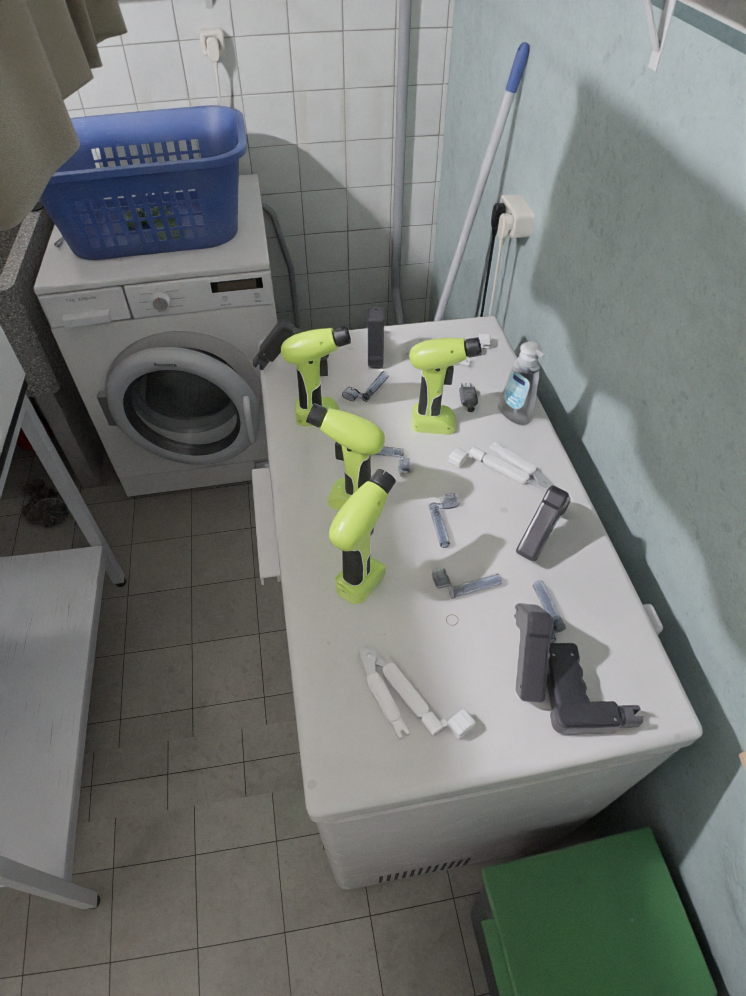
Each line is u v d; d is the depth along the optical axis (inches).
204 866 57.89
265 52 67.16
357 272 90.82
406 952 53.67
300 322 95.69
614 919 41.36
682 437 38.70
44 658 61.50
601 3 39.58
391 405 49.47
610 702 33.01
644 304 40.69
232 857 58.44
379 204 83.41
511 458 45.27
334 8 65.03
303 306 93.60
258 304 66.19
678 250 36.33
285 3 63.87
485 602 38.36
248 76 68.72
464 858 52.45
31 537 81.89
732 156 30.73
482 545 41.05
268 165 76.84
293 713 67.51
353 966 52.96
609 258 44.10
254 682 69.69
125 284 61.66
